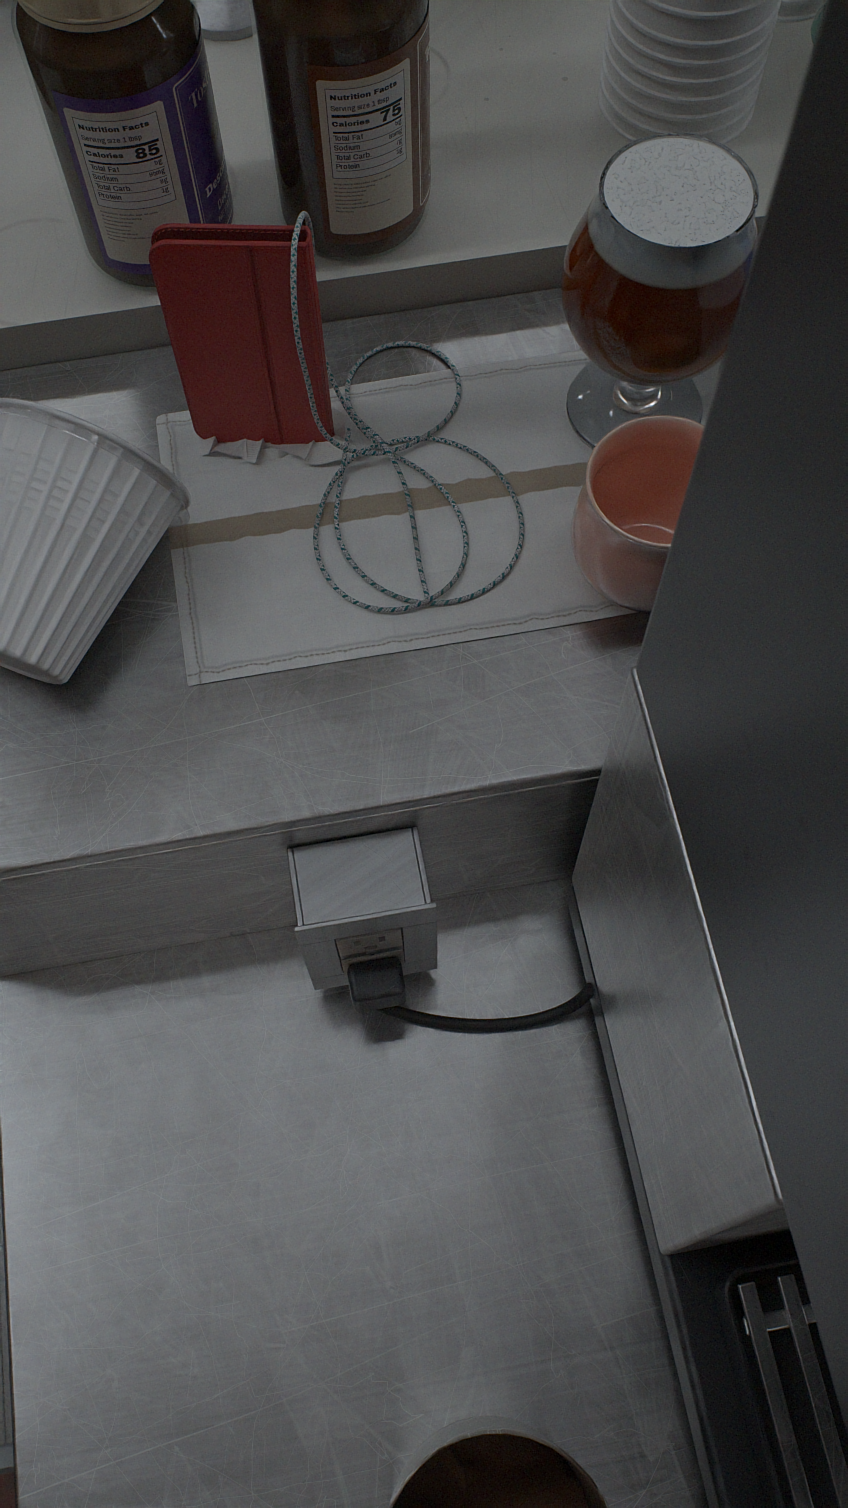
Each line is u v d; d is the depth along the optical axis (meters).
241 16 0.809
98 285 0.732
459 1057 0.746
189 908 0.718
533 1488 0.632
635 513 0.688
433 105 0.785
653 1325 0.688
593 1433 0.668
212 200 0.695
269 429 0.708
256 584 0.684
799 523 0.309
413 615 0.675
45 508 0.603
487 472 0.710
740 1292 0.617
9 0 0.828
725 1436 0.622
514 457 0.714
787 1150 0.405
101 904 0.688
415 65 0.642
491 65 0.798
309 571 0.687
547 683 0.659
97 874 0.649
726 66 0.719
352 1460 0.665
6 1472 1.471
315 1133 0.730
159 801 0.637
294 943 0.774
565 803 0.674
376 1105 0.735
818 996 0.352
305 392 0.679
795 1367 0.631
